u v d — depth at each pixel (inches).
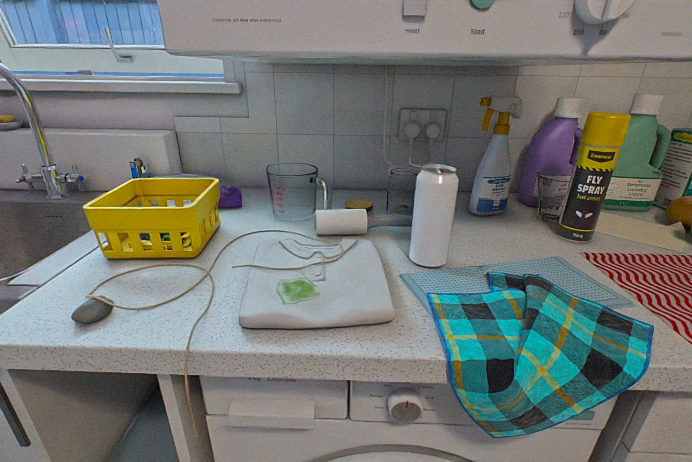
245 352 16.91
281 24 15.45
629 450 20.04
